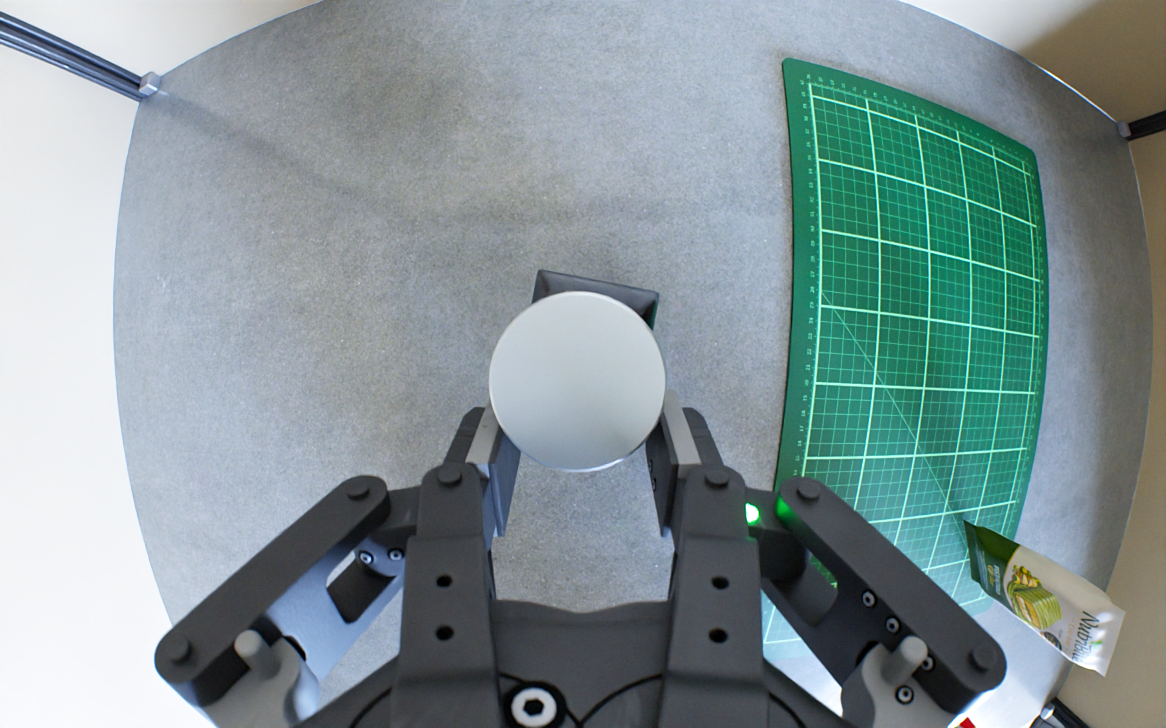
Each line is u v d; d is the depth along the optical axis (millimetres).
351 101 276
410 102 274
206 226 290
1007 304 250
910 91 248
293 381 292
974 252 250
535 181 273
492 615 60
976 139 242
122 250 300
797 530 73
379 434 290
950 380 258
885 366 262
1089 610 106
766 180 263
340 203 282
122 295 303
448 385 284
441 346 283
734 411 274
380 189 279
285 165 283
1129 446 239
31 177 173
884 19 244
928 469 264
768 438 273
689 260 270
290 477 297
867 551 62
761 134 261
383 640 302
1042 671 264
